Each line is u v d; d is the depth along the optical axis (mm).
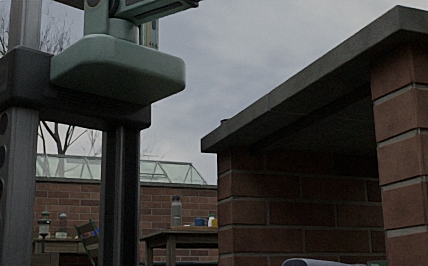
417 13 904
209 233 3979
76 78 1593
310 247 1603
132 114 1807
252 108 1365
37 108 1623
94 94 1727
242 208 1552
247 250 1529
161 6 1565
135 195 1803
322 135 1510
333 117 1238
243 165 1584
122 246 1735
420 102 901
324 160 1687
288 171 1632
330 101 1226
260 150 1538
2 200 1547
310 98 1203
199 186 6591
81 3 1885
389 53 969
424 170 871
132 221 1777
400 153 920
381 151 965
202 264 5749
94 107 1719
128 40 1594
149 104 1837
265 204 1584
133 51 1562
